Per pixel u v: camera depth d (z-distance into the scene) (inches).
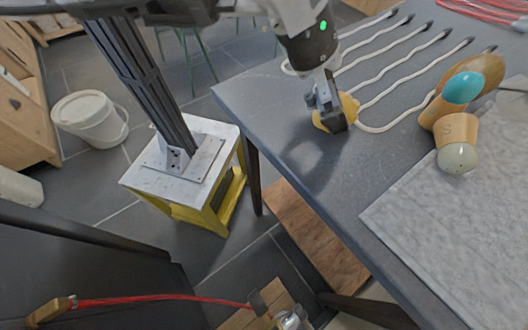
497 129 12.40
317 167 11.35
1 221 12.20
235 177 40.30
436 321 7.62
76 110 46.44
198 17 6.40
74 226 17.12
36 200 43.07
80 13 5.68
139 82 16.37
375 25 20.08
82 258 15.84
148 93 17.36
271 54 74.61
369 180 10.86
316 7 6.38
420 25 19.92
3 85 43.74
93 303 12.84
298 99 14.42
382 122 13.10
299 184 10.99
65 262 14.20
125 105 61.02
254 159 22.65
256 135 12.72
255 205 35.56
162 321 20.62
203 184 25.32
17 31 68.33
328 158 11.66
